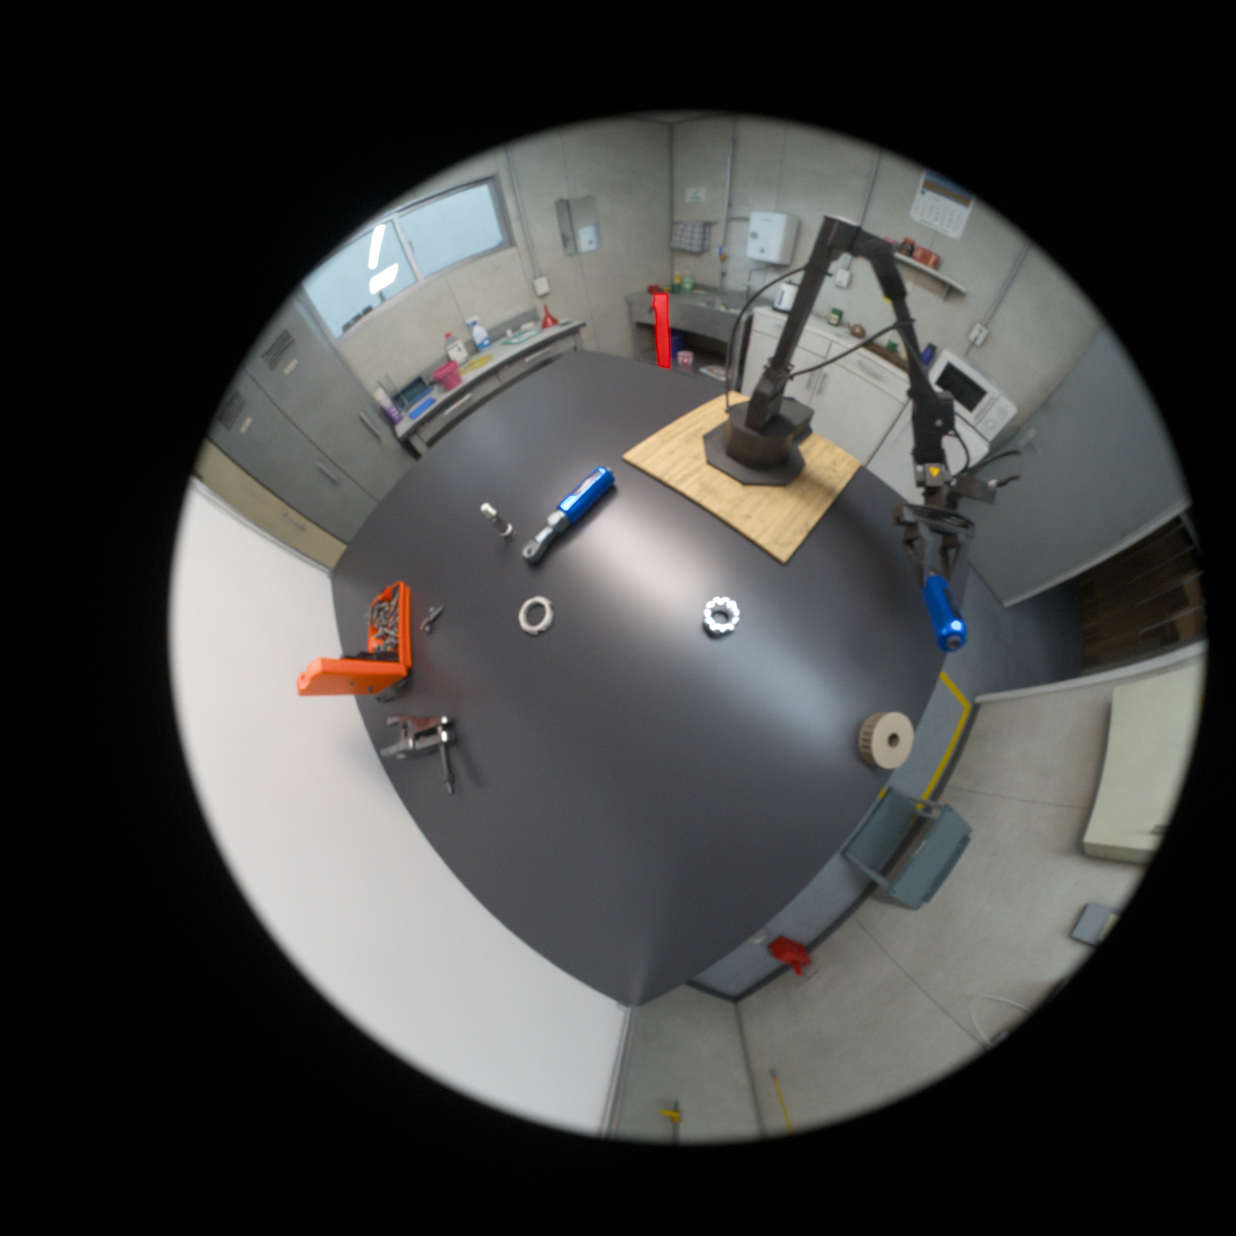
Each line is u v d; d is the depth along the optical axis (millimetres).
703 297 1202
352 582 435
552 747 359
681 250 965
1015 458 756
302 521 471
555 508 469
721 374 1653
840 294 829
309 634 289
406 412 768
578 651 398
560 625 408
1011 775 675
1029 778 565
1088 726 365
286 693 171
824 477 485
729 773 354
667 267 1132
